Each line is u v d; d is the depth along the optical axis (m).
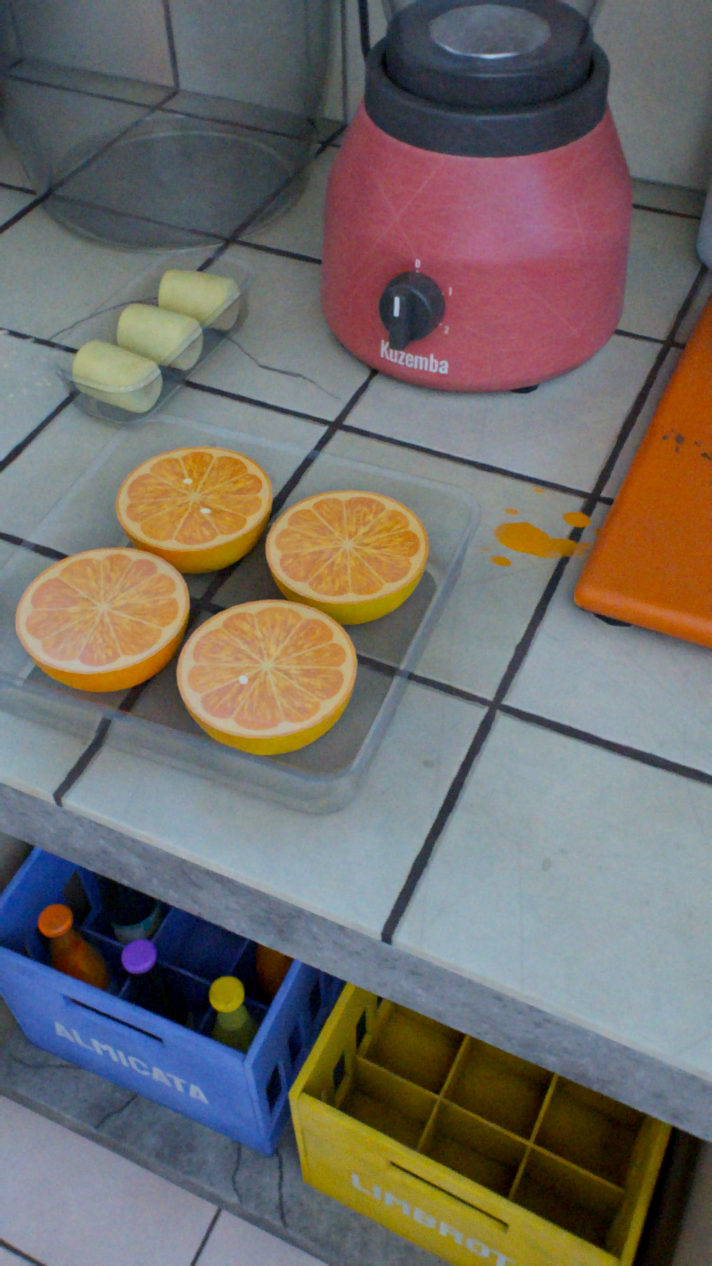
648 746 0.479
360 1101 1.194
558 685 0.502
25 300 0.712
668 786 0.466
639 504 0.544
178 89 0.907
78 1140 1.238
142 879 0.490
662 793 0.464
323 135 0.856
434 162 0.560
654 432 0.581
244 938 1.308
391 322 0.579
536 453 0.608
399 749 0.480
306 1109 0.962
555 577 0.546
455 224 0.568
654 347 0.670
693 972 0.413
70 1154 1.229
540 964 0.415
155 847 0.460
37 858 1.116
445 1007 0.447
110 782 0.471
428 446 0.613
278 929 0.464
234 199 0.794
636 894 0.434
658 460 0.566
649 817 0.456
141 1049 1.076
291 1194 1.144
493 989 0.419
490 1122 1.086
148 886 0.492
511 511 0.577
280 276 0.727
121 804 0.464
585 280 0.600
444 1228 1.018
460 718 0.490
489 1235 0.968
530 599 0.537
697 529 0.532
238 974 1.213
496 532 0.567
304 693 0.450
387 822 0.456
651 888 0.435
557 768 0.472
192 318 0.640
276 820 0.457
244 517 0.519
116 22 0.889
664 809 0.459
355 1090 1.202
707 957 0.416
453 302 0.591
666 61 0.738
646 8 0.722
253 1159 1.166
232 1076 1.016
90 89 0.912
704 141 0.763
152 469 0.542
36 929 1.238
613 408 0.632
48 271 0.734
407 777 0.470
